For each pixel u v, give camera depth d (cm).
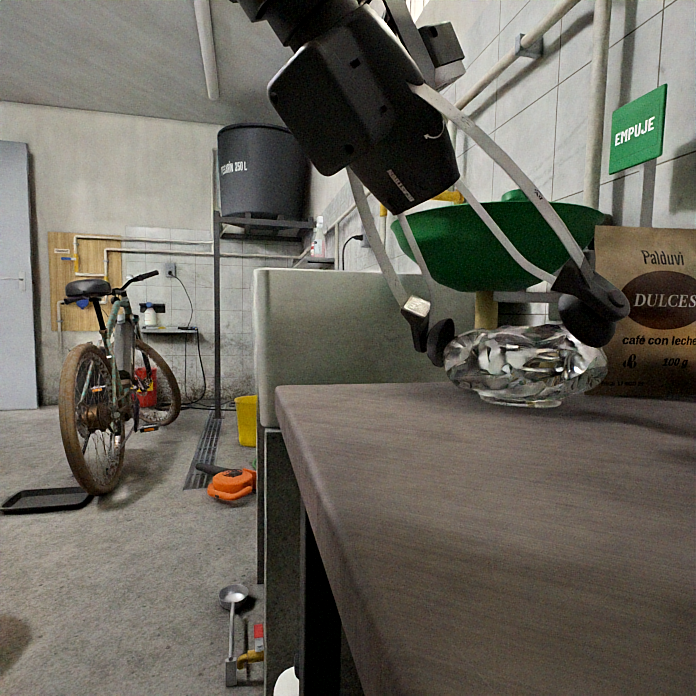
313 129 22.3
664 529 12.8
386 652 8.3
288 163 331.0
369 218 30.9
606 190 67.1
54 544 151.3
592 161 64.0
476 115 104.4
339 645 35.0
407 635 8.4
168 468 223.1
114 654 103.6
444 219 52.1
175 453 246.6
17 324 342.5
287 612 80.1
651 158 51.3
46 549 148.1
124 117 363.4
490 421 25.5
